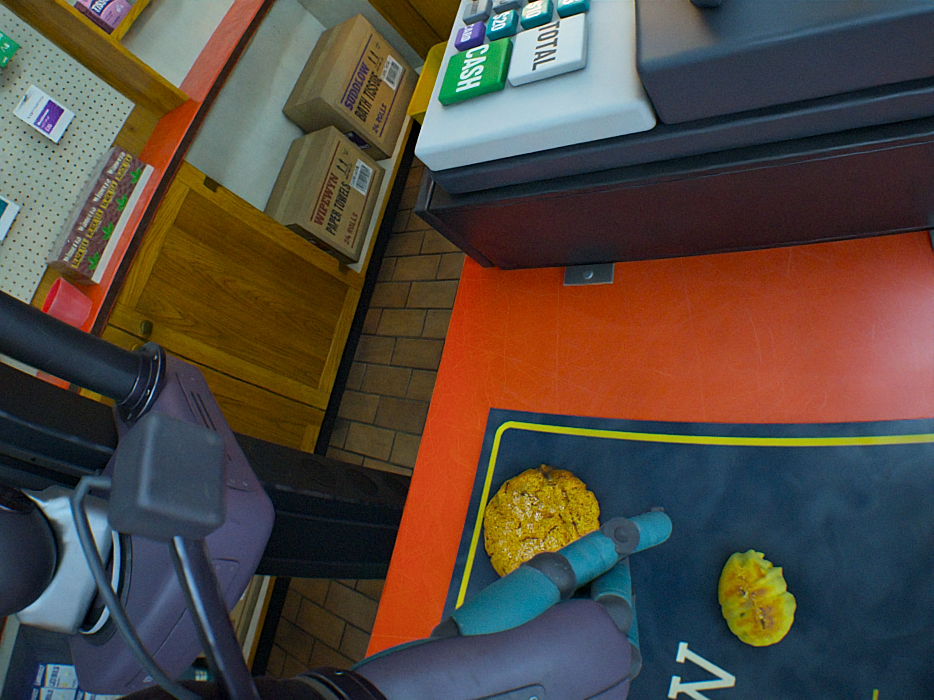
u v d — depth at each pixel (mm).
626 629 147
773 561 214
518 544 289
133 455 101
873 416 223
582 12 313
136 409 445
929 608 152
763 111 230
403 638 306
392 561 349
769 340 284
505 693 121
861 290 261
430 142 334
